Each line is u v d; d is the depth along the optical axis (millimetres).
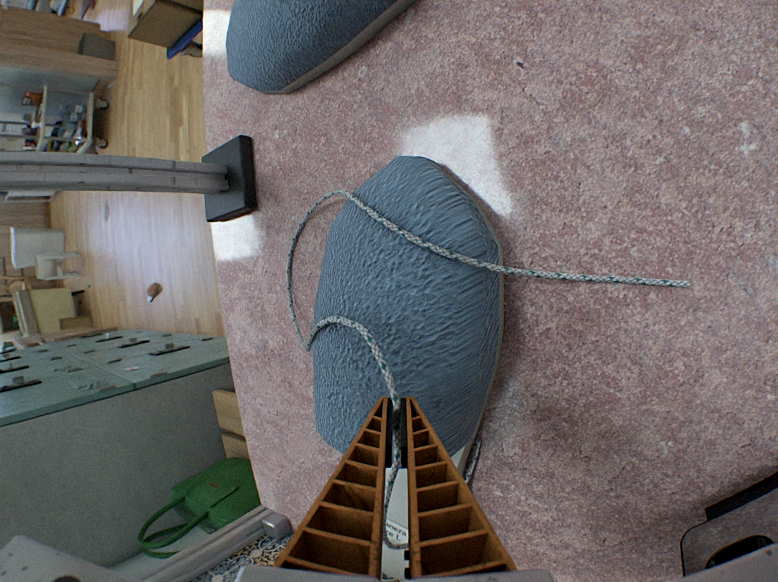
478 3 173
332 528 88
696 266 135
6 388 776
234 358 333
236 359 331
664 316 145
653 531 150
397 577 237
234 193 286
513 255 184
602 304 162
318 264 259
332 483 95
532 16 159
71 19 2090
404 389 165
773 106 103
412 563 68
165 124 1815
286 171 267
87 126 2292
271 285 290
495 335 178
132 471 803
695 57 120
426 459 113
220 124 309
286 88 245
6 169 161
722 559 103
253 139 285
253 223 295
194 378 981
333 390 182
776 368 115
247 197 281
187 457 935
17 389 792
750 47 103
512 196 181
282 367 295
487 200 188
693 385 139
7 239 3415
